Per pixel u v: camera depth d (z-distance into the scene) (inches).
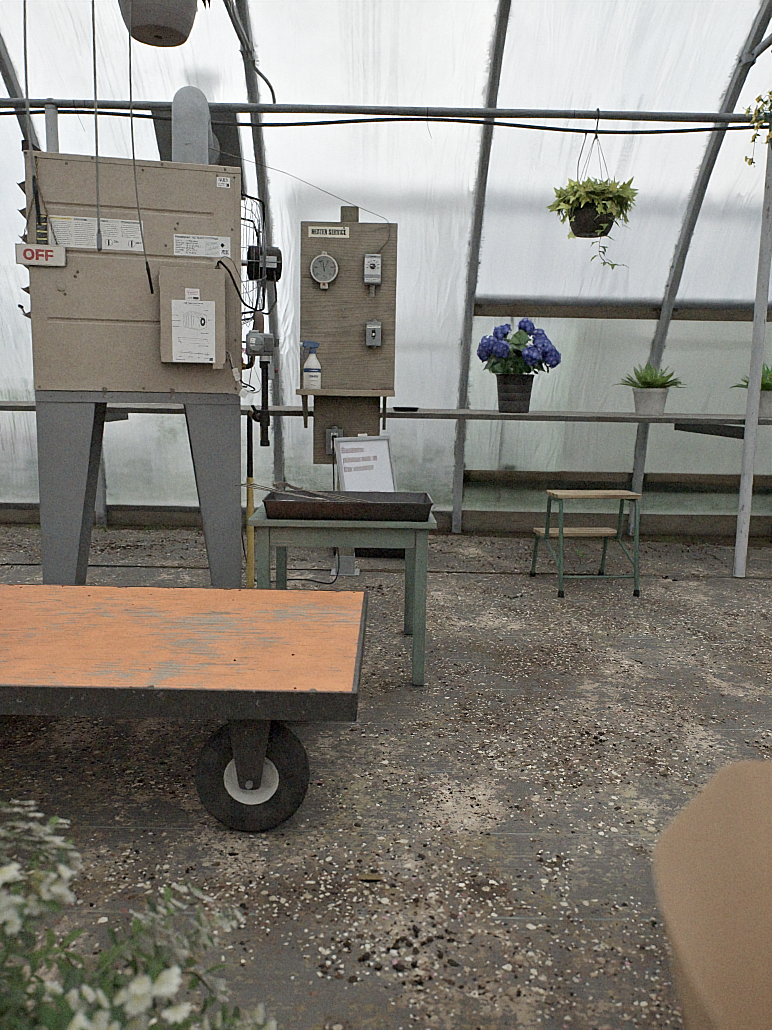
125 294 126.41
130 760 86.68
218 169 126.93
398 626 137.65
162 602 93.97
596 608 151.59
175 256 127.40
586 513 230.01
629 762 88.44
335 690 67.59
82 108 168.47
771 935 23.36
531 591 163.60
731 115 166.35
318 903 63.12
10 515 229.74
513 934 59.99
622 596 160.95
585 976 55.85
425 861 69.16
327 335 167.40
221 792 72.28
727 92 169.32
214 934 59.37
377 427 170.08
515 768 86.52
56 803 77.52
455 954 57.77
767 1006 22.84
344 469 117.92
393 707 102.51
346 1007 52.64
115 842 71.11
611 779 84.46
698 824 21.34
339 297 166.34
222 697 67.04
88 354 126.38
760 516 230.29
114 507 229.35
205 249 128.21
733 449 225.21
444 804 78.71
